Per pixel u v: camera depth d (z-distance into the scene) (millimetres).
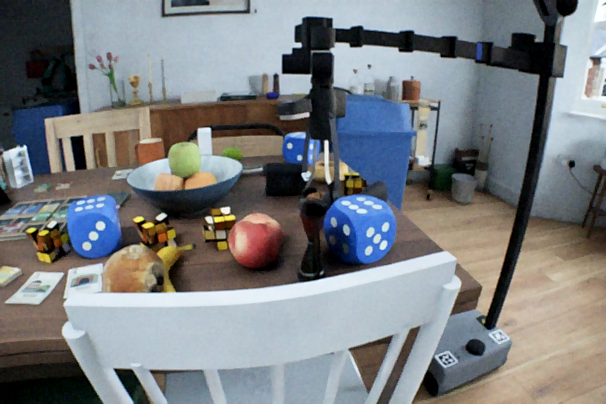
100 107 2423
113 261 436
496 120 2934
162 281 460
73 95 3888
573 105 2314
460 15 2808
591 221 2195
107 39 2250
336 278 315
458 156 3146
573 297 1604
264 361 309
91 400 588
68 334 261
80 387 613
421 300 348
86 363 276
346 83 2828
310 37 625
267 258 545
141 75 2422
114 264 432
